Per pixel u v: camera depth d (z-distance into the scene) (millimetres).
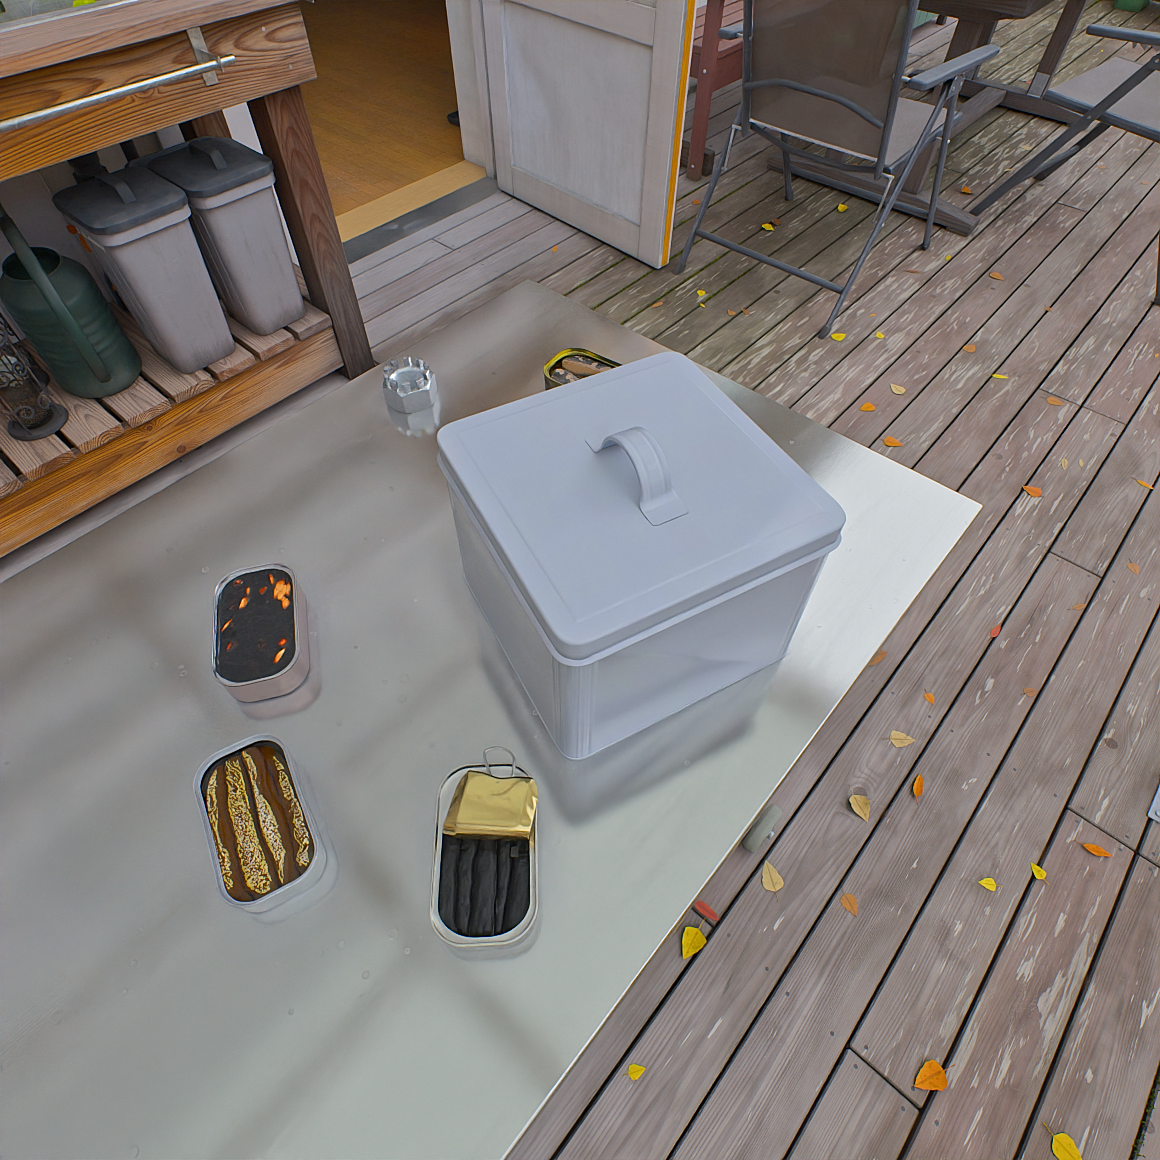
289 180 1600
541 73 2302
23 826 447
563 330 775
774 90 1993
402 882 426
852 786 1314
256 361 1791
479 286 2352
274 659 493
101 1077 368
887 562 577
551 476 427
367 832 445
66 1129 355
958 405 1982
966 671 1463
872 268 2424
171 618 543
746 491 420
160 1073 369
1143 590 1590
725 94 3381
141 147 1833
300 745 480
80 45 1165
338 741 482
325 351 1931
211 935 409
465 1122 357
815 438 668
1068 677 1455
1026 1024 1086
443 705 498
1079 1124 1013
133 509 612
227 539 591
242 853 418
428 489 627
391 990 392
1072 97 2228
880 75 1772
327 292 1825
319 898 421
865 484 631
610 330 775
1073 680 1450
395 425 679
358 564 575
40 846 439
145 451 1697
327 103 3306
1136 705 1417
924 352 2133
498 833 408
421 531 597
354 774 468
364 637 533
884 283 2366
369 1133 354
